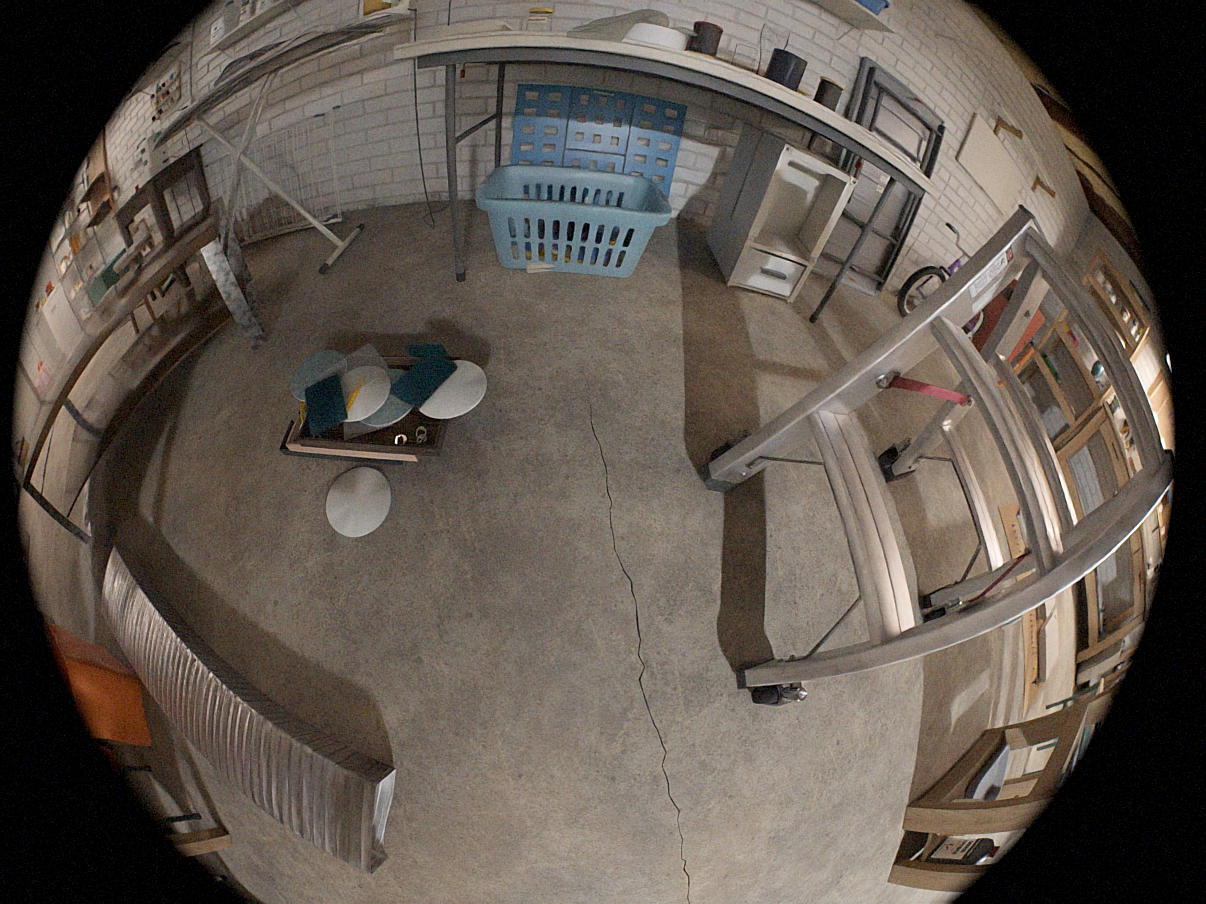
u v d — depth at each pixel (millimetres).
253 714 280
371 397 656
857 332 1247
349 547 565
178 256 374
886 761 404
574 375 857
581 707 489
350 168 1103
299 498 590
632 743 461
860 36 475
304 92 671
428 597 549
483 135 1115
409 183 1251
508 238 952
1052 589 119
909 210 1082
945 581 670
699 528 690
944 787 267
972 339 1559
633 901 256
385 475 654
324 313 883
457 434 729
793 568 664
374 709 421
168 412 599
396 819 308
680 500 718
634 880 292
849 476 446
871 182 1053
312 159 990
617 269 1076
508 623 550
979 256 238
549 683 505
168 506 472
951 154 777
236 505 542
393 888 195
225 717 247
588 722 475
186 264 1076
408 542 594
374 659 470
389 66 730
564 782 410
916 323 345
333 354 679
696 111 1032
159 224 551
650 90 968
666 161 1255
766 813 373
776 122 1011
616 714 488
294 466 623
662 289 1116
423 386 650
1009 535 793
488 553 610
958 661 530
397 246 1111
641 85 950
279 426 665
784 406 911
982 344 1468
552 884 277
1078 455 940
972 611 221
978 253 238
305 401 592
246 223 1123
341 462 651
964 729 396
